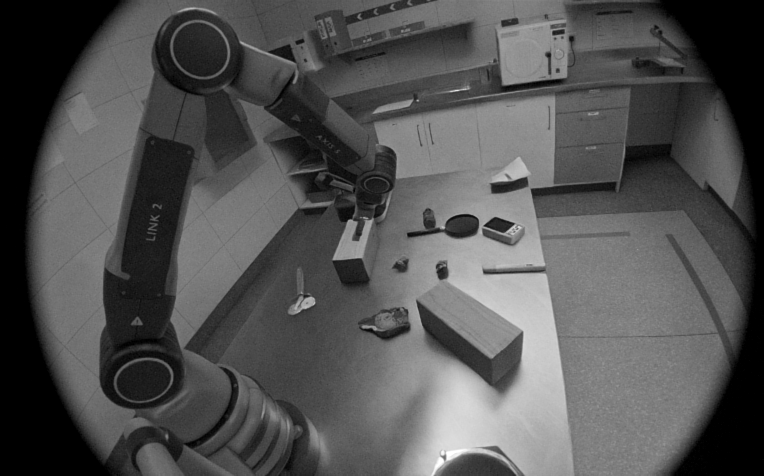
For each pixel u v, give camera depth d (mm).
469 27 2444
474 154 2480
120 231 285
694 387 1158
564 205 2427
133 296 301
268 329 836
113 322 297
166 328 339
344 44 2578
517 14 2298
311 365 710
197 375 392
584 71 2191
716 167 1894
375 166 466
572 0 2130
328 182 553
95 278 1499
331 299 872
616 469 1037
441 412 557
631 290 1658
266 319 870
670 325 1426
